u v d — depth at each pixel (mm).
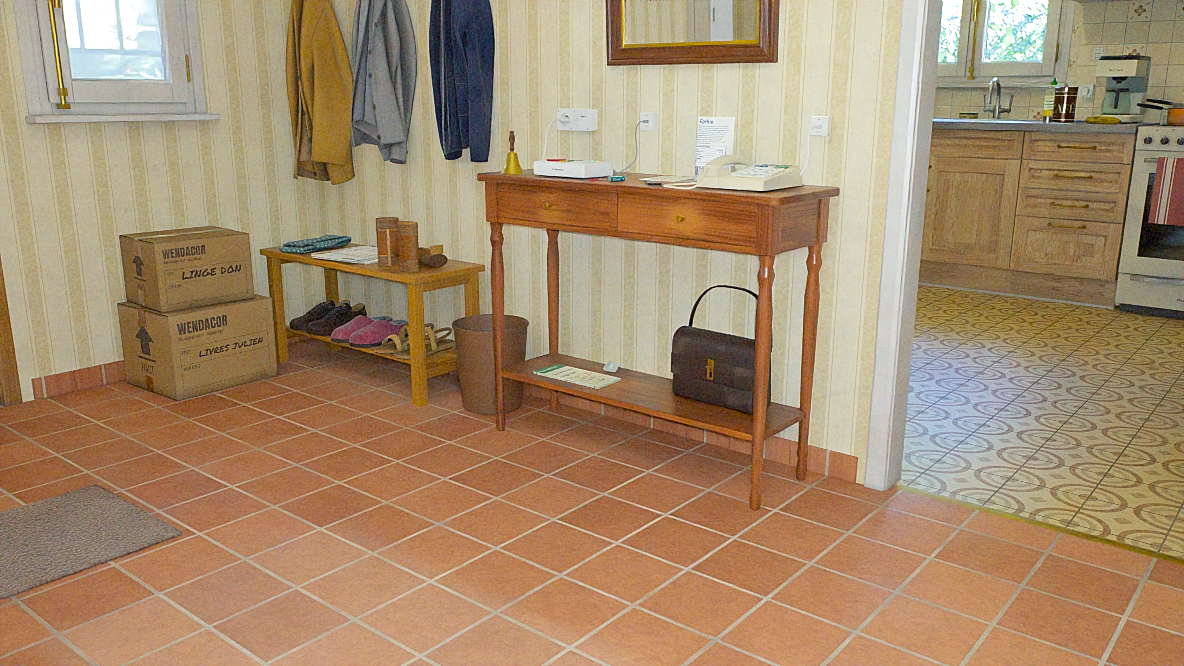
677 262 2824
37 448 2800
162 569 2094
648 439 2900
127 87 3304
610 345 3050
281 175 3844
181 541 2225
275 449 2802
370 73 3263
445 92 3110
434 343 3311
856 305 2487
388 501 2450
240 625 1876
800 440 2570
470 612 1927
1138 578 2078
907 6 2250
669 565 2124
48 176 3168
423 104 3395
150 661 1756
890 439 2498
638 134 2826
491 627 1874
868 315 2471
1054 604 1970
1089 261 4694
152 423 3017
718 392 2564
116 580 2046
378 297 3772
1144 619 1915
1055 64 5146
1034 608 1954
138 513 2351
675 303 2856
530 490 2522
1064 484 2580
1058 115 4811
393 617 1908
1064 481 2601
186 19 3445
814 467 2648
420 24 3328
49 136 3151
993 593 2012
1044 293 4911
